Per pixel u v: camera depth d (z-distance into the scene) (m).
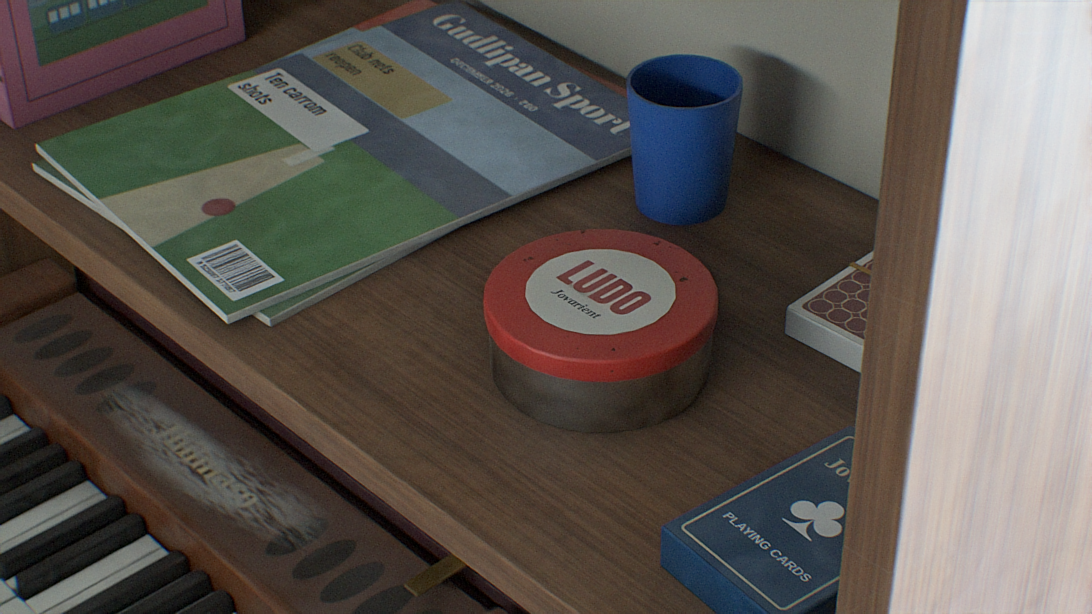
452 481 0.691
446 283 0.799
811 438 0.709
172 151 0.879
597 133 0.887
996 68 0.414
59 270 1.237
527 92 0.922
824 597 0.611
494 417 0.722
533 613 0.656
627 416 0.709
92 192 0.850
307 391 0.738
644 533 0.666
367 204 0.837
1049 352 0.499
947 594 0.520
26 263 1.283
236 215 0.832
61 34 0.911
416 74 0.939
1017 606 0.561
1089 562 0.588
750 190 0.858
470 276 0.803
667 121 0.801
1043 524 0.548
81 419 1.120
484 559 0.667
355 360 0.754
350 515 1.045
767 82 0.874
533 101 0.914
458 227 0.835
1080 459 0.546
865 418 0.473
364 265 0.803
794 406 0.725
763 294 0.788
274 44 0.987
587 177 0.870
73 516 1.078
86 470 1.122
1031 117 0.435
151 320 0.806
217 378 1.151
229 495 1.060
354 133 0.891
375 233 0.817
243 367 0.755
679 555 0.638
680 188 0.822
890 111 0.423
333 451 0.724
